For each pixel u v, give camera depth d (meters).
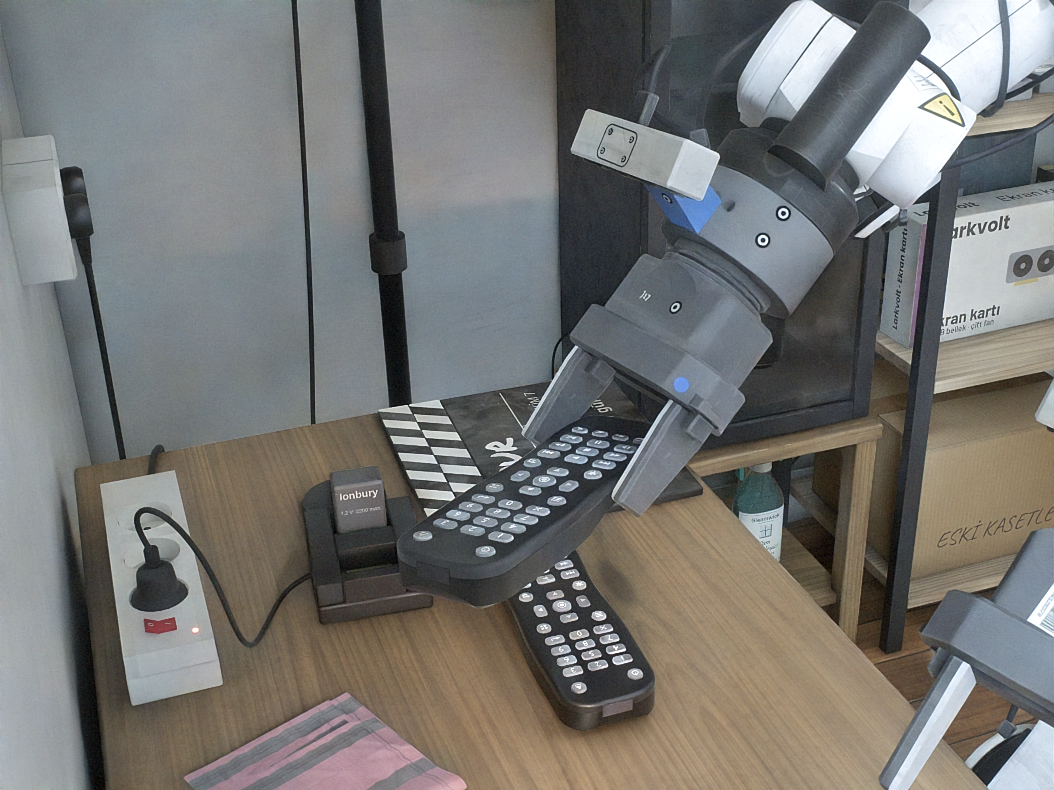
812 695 0.843
